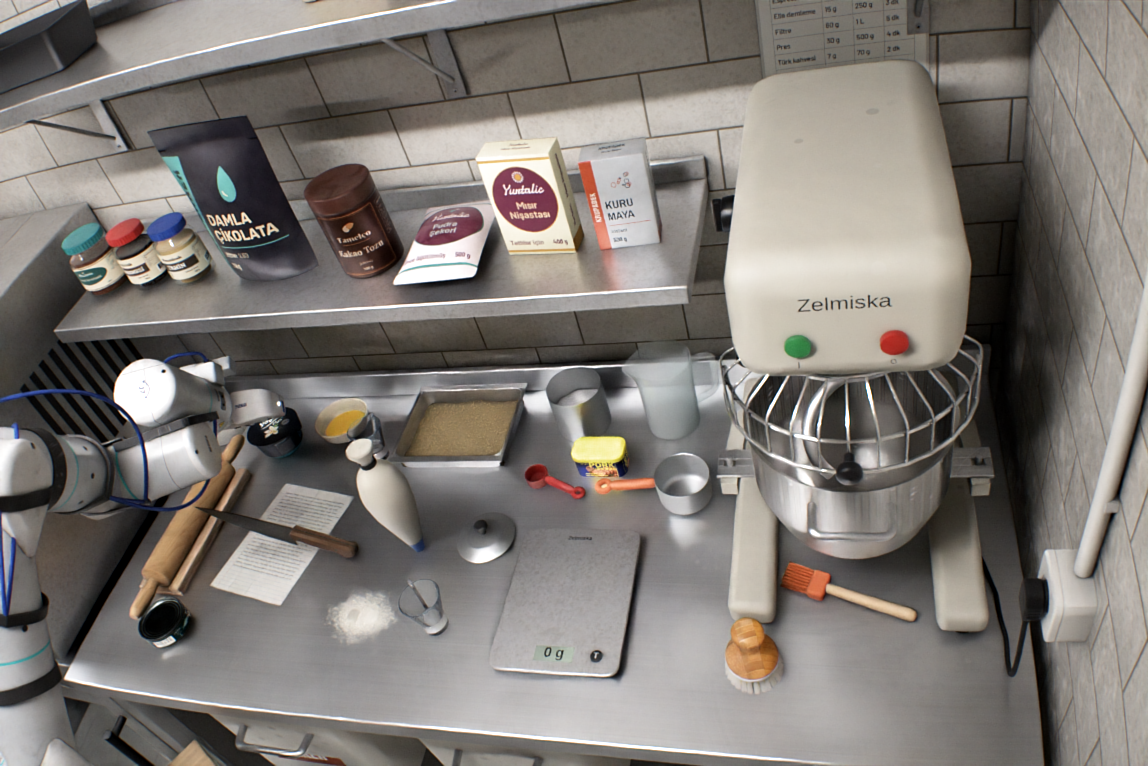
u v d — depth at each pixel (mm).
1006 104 1140
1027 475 1247
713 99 1220
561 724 1192
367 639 1371
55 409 1510
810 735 1102
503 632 1294
